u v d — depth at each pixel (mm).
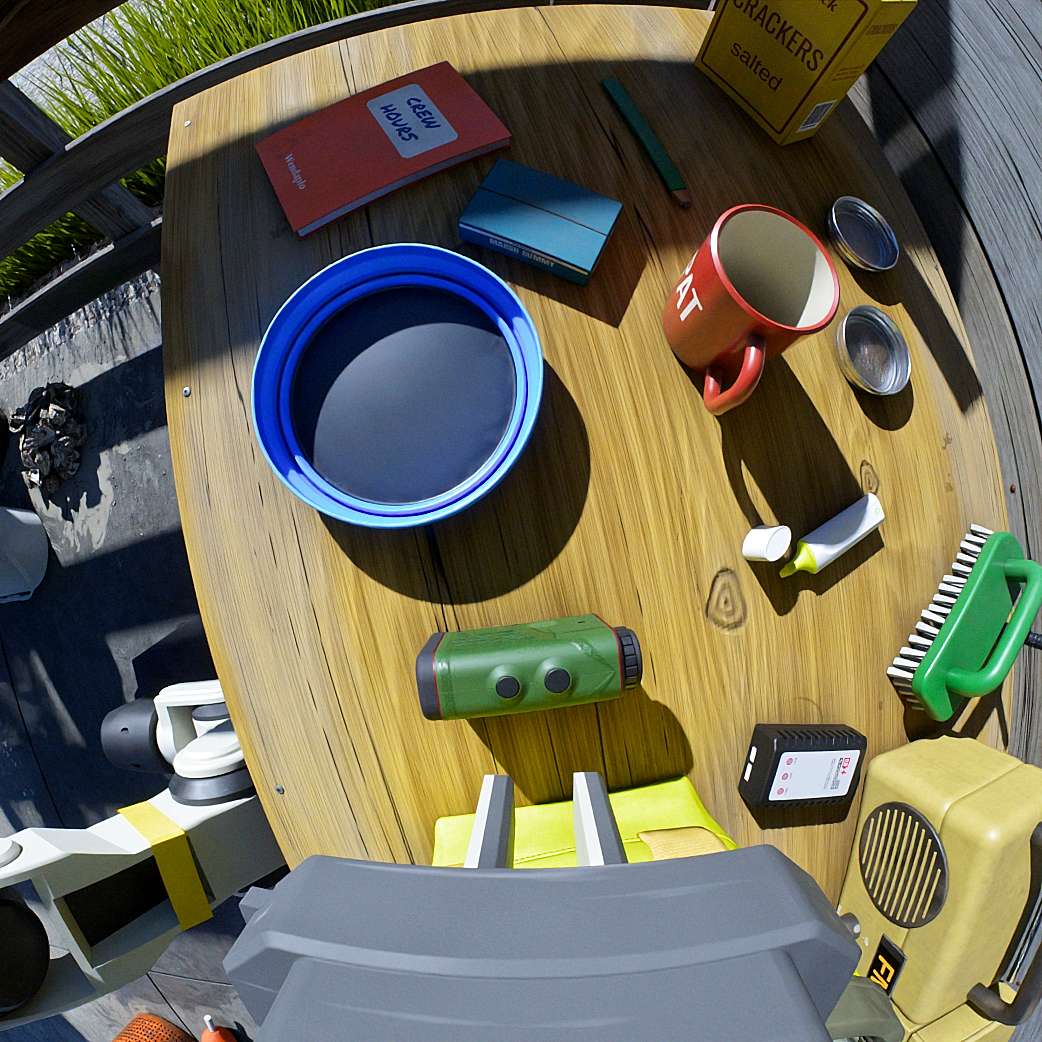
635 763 304
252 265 302
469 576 304
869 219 292
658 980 51
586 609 303
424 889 72
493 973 55
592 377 301
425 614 304
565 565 303
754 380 221
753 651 302
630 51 296
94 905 288
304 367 300
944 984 156
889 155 321
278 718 306
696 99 296
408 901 69
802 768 269
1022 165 185
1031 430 280
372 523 270
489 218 278
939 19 172
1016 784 183
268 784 307
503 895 70
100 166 571
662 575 302
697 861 73
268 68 299
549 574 303
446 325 298
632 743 304
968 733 301
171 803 421
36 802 1092
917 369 298
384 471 299
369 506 292
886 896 233
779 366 299
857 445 300
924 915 189
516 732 305
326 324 300
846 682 302
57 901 245
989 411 328
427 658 239
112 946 273
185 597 1073
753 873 67
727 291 207
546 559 303
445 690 233
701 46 270
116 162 583
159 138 582
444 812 306
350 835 307
